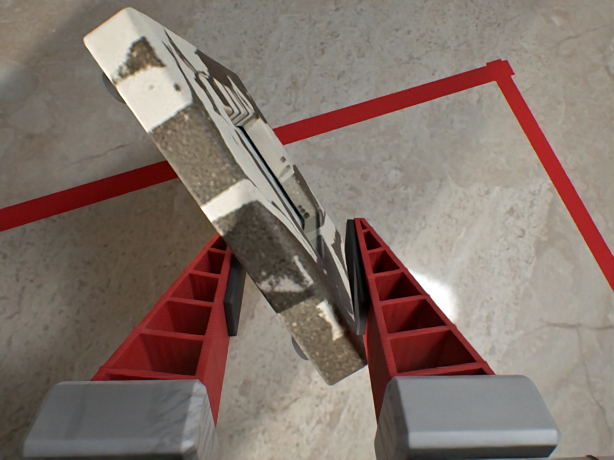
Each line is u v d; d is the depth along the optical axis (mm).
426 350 83
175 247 235
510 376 69
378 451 75
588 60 310
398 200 259
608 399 241
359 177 261
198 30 276
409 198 261
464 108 284
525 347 243
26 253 224
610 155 288
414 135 274
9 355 210
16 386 206
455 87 288
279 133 262
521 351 242
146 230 235
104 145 246
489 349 240
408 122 276
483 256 256
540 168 279
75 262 226
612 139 292
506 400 64
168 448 58
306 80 275
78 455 58
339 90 276
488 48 301
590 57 311
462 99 286
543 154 282
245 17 283
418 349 82
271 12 287
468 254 255
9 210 229
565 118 292
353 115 272
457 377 68
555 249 263
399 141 271
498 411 63
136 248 232
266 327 229
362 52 287
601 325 253
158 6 277
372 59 286
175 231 237
